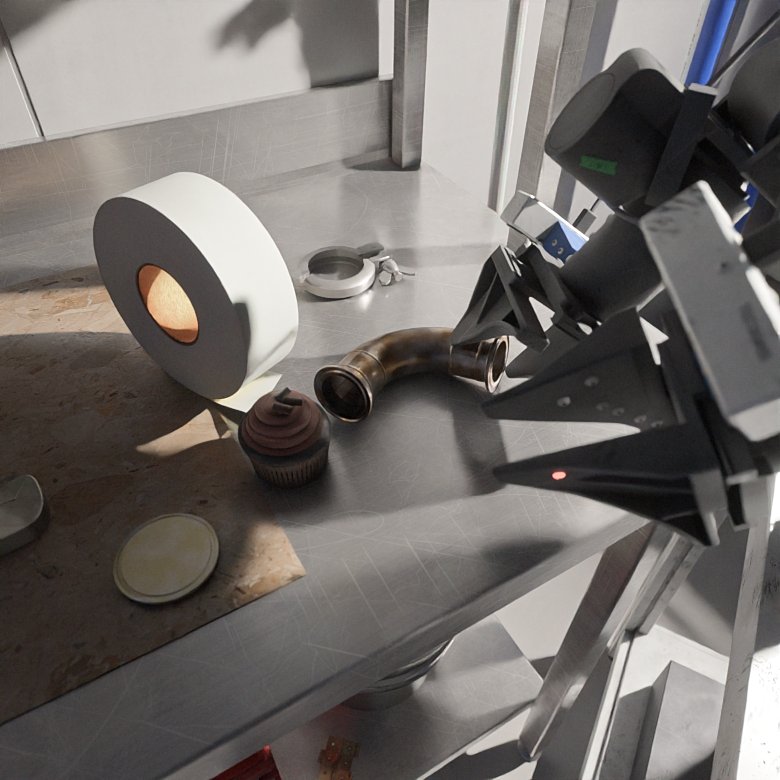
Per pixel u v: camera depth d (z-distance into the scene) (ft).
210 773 1.124
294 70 2.338
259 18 2.169
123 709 1.110
